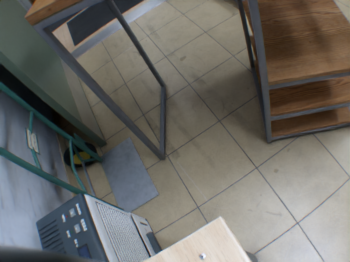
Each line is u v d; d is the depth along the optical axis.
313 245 0.929
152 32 1.959
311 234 0.956
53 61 1.565
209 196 1.207
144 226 1.114
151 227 1.225
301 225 0.993
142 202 1.299
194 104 1.492
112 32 2.157
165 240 1.170
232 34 1.666
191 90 1.548
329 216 0.961
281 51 0.880
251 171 1.195
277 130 1.178
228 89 1.463
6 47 0.942
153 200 1.292
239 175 1.206
